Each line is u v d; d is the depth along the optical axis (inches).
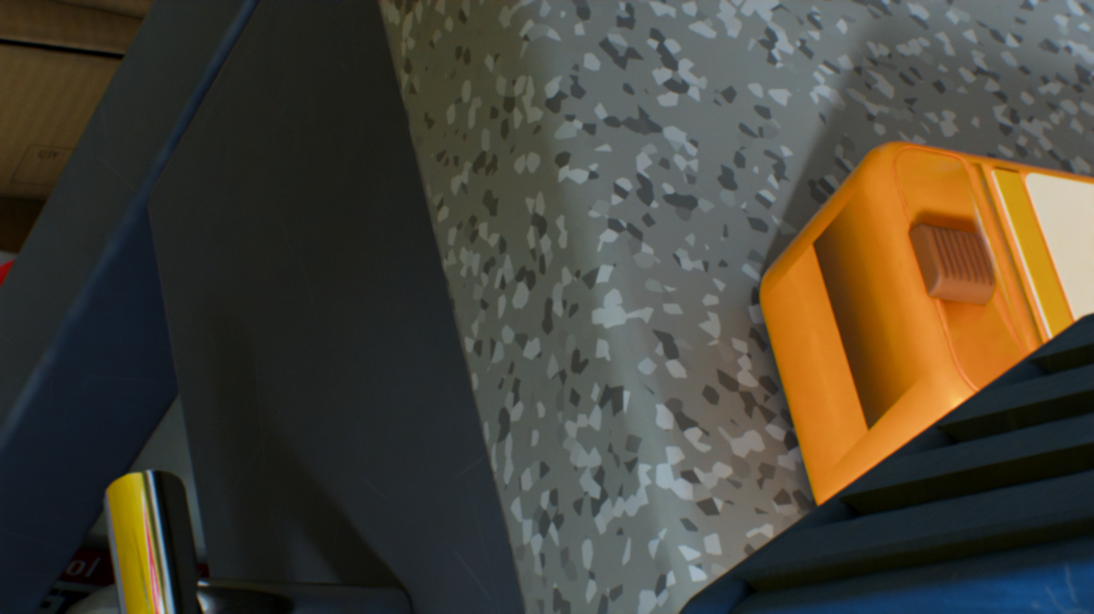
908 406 11.37
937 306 11.45
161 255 19.64
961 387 11.21
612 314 12.17
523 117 13.00
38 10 46.83
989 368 11.35
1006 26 14.97
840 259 11.95
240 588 15.10
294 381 17.36
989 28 14.88
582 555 12.11
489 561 14.83
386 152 16.48
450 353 15.48
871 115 13.90
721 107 13.36
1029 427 3.73
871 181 11.84
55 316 22.25
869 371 11.64
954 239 11.56
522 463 12.67
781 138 13.44
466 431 15.21
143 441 23.77
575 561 12.16
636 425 11.86
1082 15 15.39
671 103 13.19
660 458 11.75
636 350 12.06
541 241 12.72
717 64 13.55
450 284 13.51
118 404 23.17
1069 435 3.45
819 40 14.07
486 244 13.21
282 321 17.62
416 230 16.02
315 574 16.79
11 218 49.78
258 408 17.82
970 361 11.31
